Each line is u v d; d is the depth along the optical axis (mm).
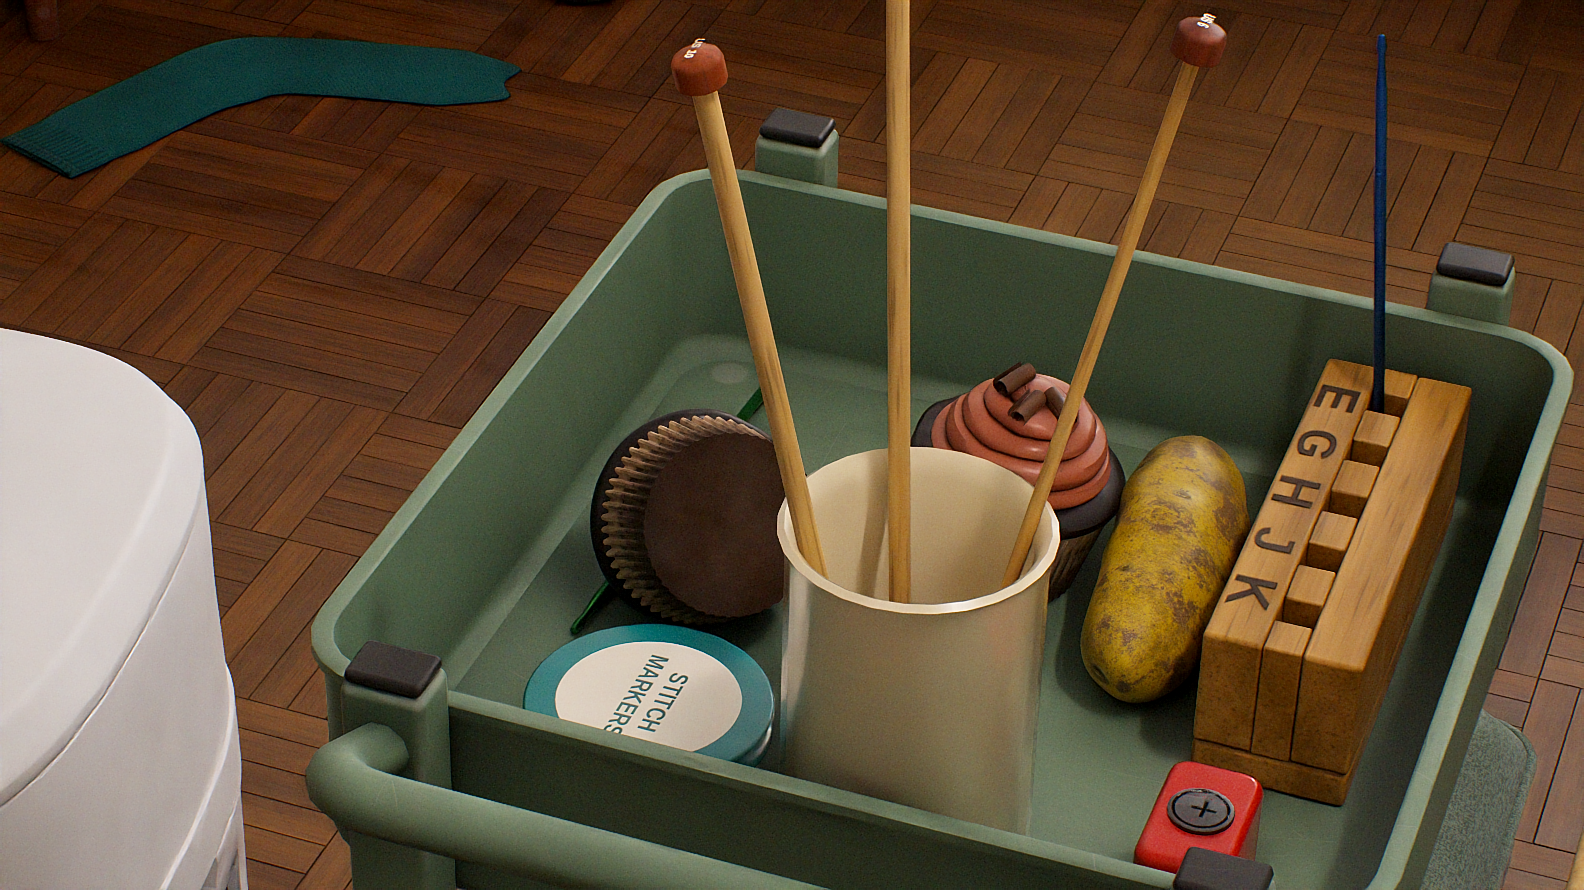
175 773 1673
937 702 917
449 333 2489
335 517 2310
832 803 923
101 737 1573
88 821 1575
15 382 1715
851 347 1196
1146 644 1043
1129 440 1172
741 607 1059
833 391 1193
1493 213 2646
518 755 957
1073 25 2870
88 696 1554
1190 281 1137
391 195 2637
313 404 2415
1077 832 1015
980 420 1074
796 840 938
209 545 1717
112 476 1654
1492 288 1107
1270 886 882
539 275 2551
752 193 1177
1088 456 1077
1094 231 2615
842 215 1169
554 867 878
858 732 926
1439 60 2835
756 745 1006
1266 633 1010
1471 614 992
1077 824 1018
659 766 937
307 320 2498
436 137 2706
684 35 2844
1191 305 1141
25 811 1524
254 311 2506
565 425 1122
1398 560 1038
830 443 1169
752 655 1078
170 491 1658
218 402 2414
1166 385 1161
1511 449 1126
